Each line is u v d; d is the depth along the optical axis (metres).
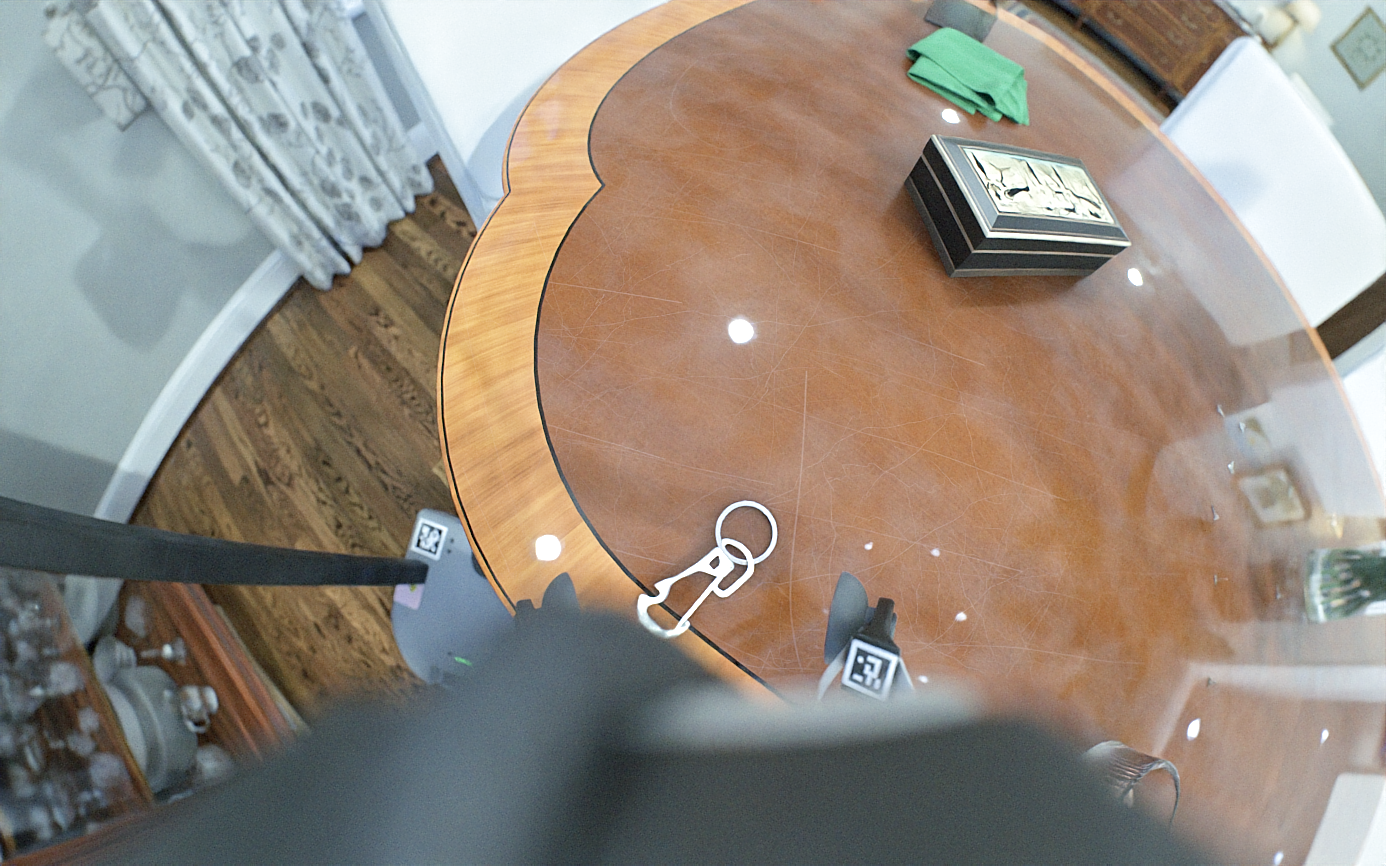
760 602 0.237
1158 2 1.453
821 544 0.248
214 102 0.454
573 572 0.232
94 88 0.245
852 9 0.398
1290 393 0.351
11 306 0.274
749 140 0.316
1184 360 0.321
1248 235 0.428
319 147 0.735
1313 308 0.415
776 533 0.245
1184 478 0.288
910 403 0.274
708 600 0.235
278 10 0.439
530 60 0.468
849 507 0.254
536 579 0.229
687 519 0.244
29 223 0.251
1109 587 0.258
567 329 0.264
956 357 0.286
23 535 0.099
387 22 0.321
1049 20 2.031
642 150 0.304
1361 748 0.231
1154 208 0.379
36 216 0.261
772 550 0.244
